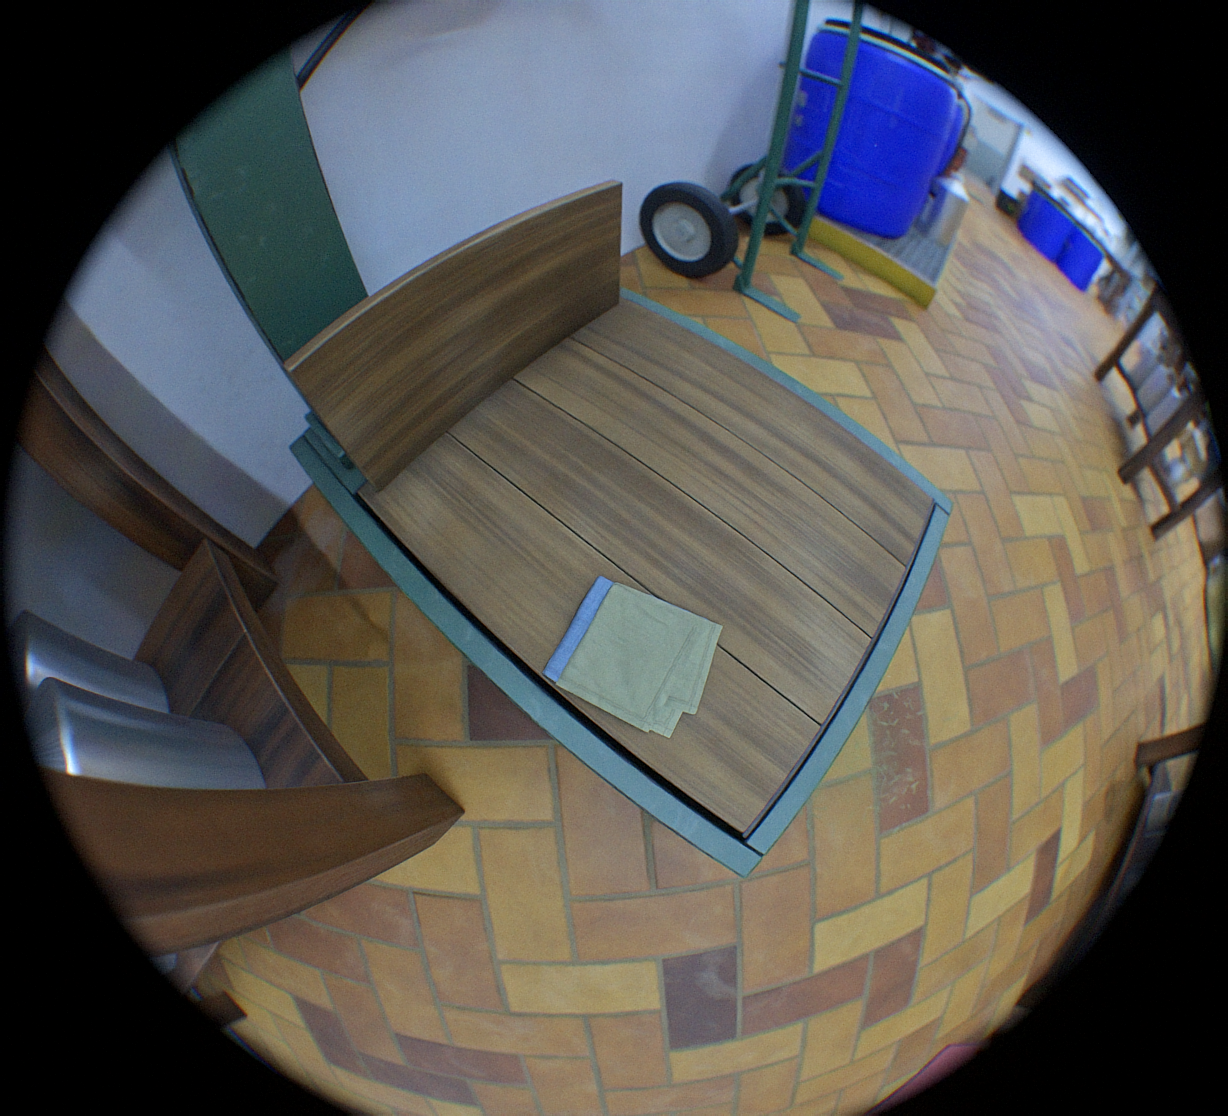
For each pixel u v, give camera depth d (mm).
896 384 789
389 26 135
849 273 967
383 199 409
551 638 457
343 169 319
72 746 82
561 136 521
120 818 66
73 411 145
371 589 603
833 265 976
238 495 533
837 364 797
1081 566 640
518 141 478
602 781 515
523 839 483
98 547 293
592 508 513
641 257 922
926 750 520
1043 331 1080
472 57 271
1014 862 413
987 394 819
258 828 168
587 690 432
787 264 950
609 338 623
